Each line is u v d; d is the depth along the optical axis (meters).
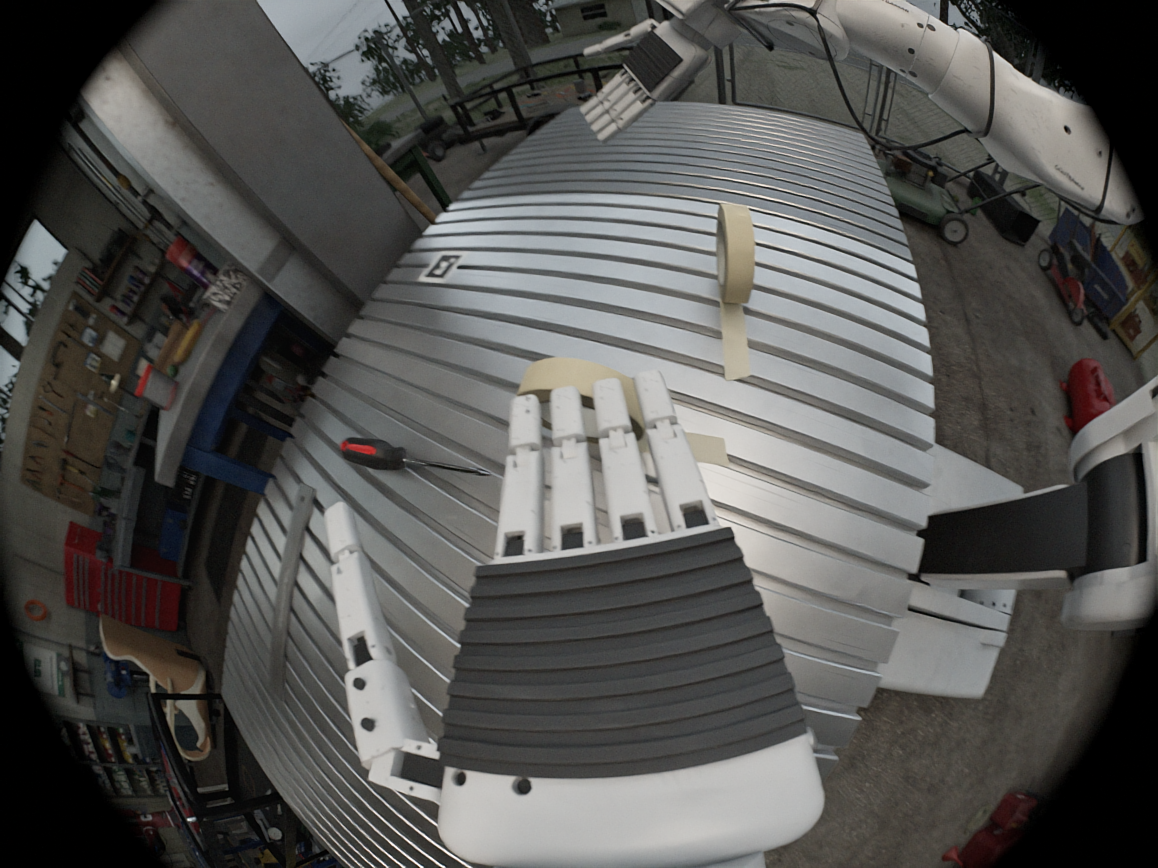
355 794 0.165
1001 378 0.670
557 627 0.069
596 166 0.427
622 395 0.149
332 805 0.156
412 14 1.330
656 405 0.140
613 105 0.286
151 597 1.043
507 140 2.474
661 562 0.080
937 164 0.741
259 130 0.218
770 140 0.377
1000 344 0.704
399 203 0.530
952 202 0.843
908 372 0.209
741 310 0.266
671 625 0.063
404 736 0.053
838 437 0.206
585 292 0.318
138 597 0.904
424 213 0.753
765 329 0.254
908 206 0.971
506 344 0.317
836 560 0.176
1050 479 0.436
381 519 0.280
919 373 0.201
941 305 0.870
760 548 0.196
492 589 0.081
